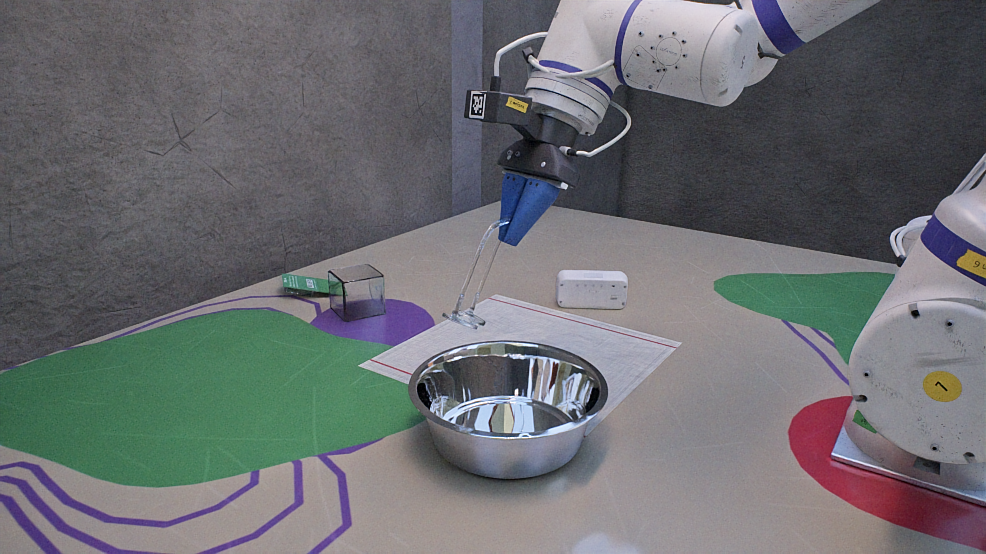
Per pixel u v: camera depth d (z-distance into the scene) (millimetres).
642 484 833
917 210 2528
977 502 807
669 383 1069
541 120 817
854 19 2471
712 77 727
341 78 1618
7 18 1042
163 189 1304
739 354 1168
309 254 1643
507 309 1332
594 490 821
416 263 1578
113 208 1233
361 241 1784
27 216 1119
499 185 2281
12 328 1133
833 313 1344
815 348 1195
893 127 2497
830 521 776
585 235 1811
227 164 1409
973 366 616
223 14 1336
